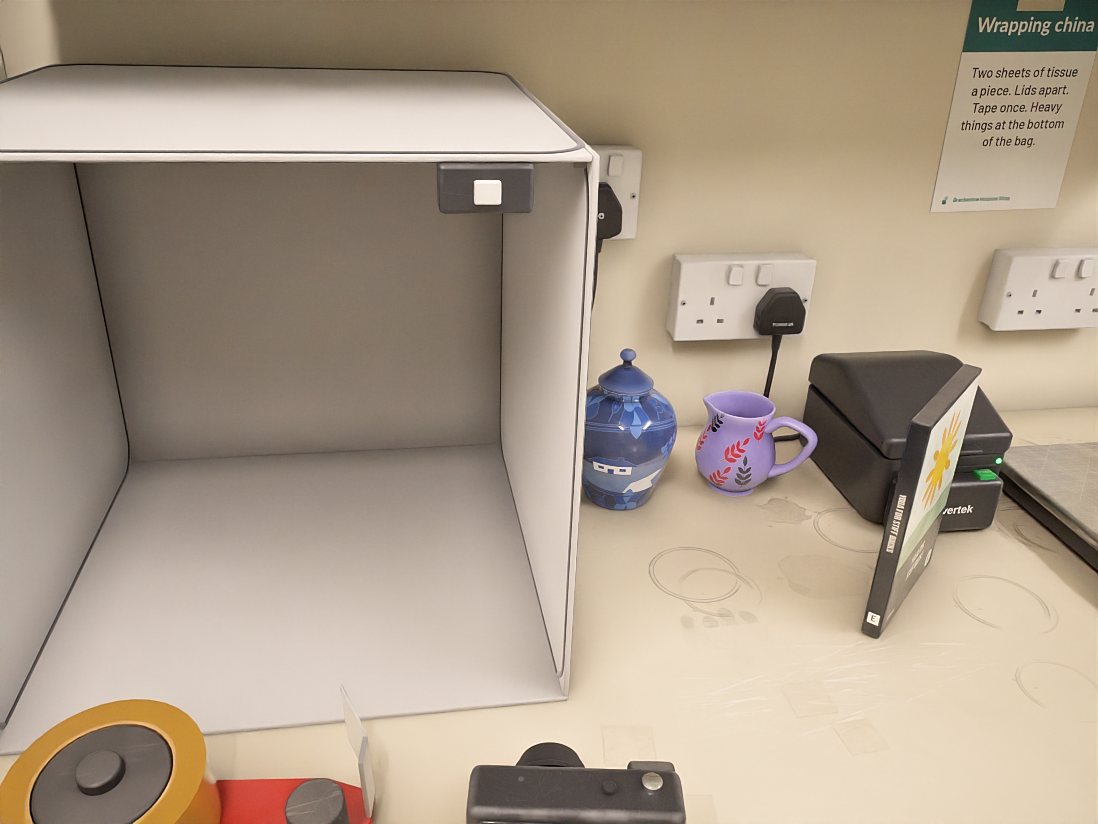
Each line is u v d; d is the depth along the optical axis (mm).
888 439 816
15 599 625
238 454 927
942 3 872
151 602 718
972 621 738
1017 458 907
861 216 957
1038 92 928
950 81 908
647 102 868
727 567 793
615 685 659
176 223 816
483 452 954
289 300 865
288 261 848
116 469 860
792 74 879
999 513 888
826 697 655
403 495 873
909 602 757
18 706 616
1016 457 909
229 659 664
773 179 923
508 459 902
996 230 991
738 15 846
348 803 543
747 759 601
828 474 925
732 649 698
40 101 569
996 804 576
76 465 754
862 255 978
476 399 944
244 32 785
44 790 490
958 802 576
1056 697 663
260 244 837
